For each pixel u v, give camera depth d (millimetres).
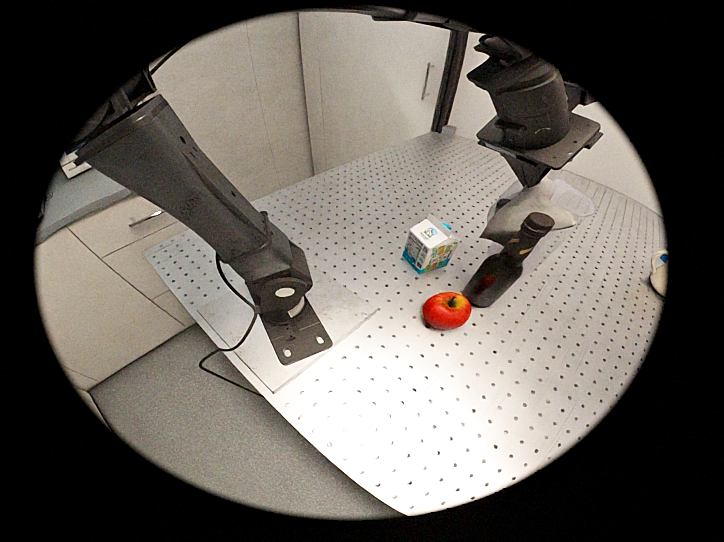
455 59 756
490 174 759
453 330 404
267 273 272
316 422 312
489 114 852
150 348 1101
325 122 1521
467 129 942
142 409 994
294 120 1562
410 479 264
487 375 353
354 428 307
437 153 854
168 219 819
